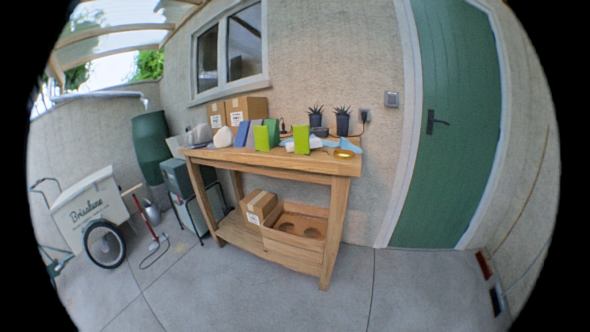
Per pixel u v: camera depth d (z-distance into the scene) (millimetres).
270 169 584
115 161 1076
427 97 584
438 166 674
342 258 1003
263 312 638
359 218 1014
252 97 821
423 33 430
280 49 804
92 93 506
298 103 903
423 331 298
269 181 1220
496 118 326
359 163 409
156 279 661
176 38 1093
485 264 350
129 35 592
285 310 656
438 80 510
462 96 455
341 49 677
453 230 708
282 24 724
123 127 1137
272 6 680
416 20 409
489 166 447
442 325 252
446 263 651
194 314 526
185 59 1142
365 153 848
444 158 640
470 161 539
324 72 770
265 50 839
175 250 992
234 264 971
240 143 650
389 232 952
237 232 1052
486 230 503
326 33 665
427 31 409
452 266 595
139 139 1148
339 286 787
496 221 426
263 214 982
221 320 542
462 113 491
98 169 811
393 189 836
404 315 462
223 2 752
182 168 942
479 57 260
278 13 694
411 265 785
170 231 1202
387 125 738
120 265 583
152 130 1245
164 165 950
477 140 473
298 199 1168
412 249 917
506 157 316
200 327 456
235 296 722
